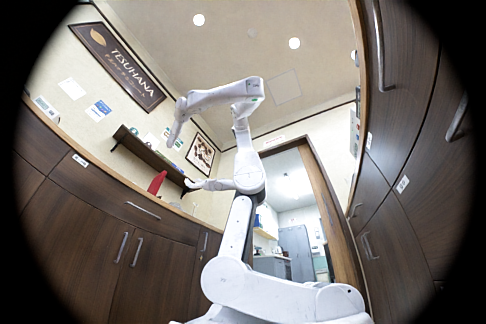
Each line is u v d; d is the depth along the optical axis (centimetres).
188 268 69.4
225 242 46.9
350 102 175.0
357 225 72.5
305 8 112.6
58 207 28.3
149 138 120.1
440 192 13.5
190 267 70.9
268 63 169.3
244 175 63.1
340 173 125.1
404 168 23.5
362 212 59.9
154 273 51.9
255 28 136.2
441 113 10.6
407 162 22.0
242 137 88.3
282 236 388.0
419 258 18.7
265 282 33.9
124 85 112.5
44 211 23.4
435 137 13.0
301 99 206.6
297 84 188.9
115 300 32.1
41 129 26.0
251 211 55.2
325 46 144.4
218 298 32.0
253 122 242.6
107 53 94.4
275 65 170.8
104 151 87.2
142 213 59.3
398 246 28.9
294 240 363.7
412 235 22.2
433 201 15.3
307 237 356.2
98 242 37.3
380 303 39.2
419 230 19.6
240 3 113.8
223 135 265.2
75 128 68.0
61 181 31.4
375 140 33.6
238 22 131.0
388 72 18.5
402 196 25.9
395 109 21.1
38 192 22.9
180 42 145.7
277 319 26.4
